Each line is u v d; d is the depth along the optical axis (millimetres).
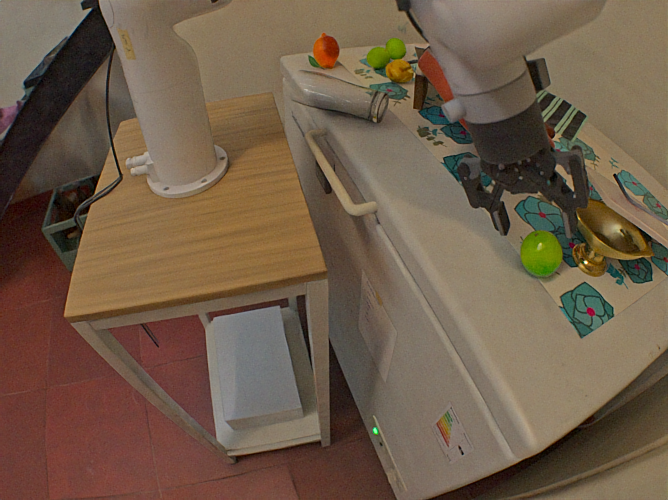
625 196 415
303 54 928
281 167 539
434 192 536
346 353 1055
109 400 1122
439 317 436
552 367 344
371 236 614
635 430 366
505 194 533
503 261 446
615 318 378
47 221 1354
